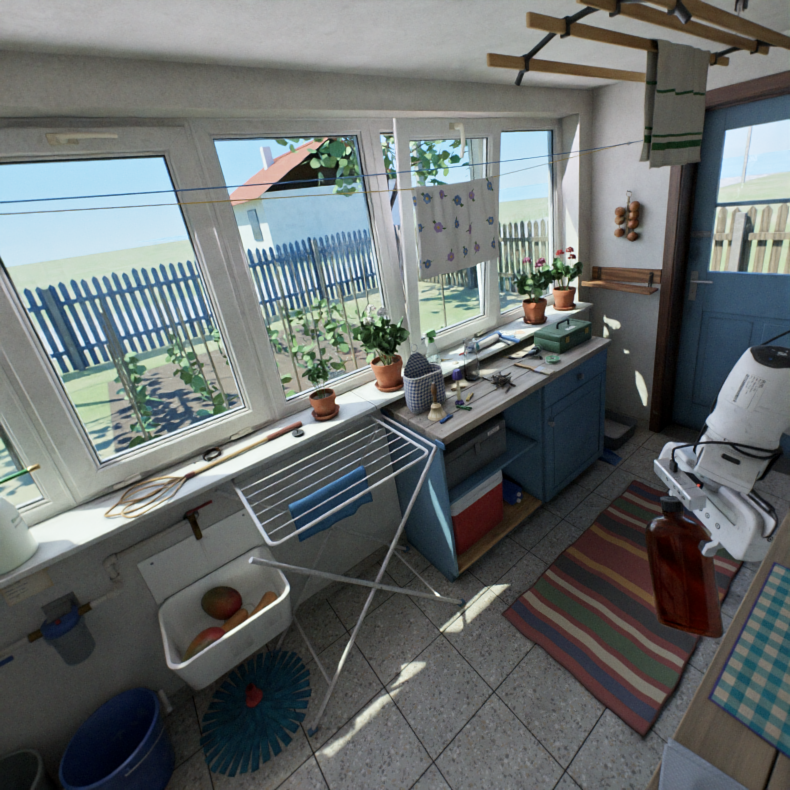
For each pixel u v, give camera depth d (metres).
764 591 0.905
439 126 1.787
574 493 2.397
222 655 1.329
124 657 1.446
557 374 2.000
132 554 1.394
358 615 1.860
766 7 1.446
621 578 1.850
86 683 1.386
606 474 2.511
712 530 0.602
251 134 1.479
